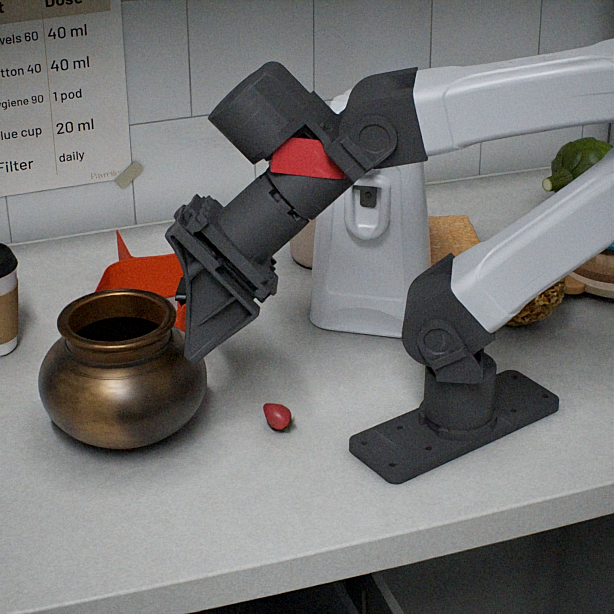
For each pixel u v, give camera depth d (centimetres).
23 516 102.8
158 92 143.9
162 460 109.8
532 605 192.1
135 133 145.4
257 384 120.5
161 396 106.0
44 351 125.9
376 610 147.7
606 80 93.3
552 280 102.6
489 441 111.6
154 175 148.7
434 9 150.0
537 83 94.5
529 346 126.3
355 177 98.7
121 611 95.7
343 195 122.2
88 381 105.5
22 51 136.1
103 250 145.5
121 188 148.1
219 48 143.8
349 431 113.6
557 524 106.7
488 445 111.5
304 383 120.6
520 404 115.2
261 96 98.8
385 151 97.2
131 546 99.6
